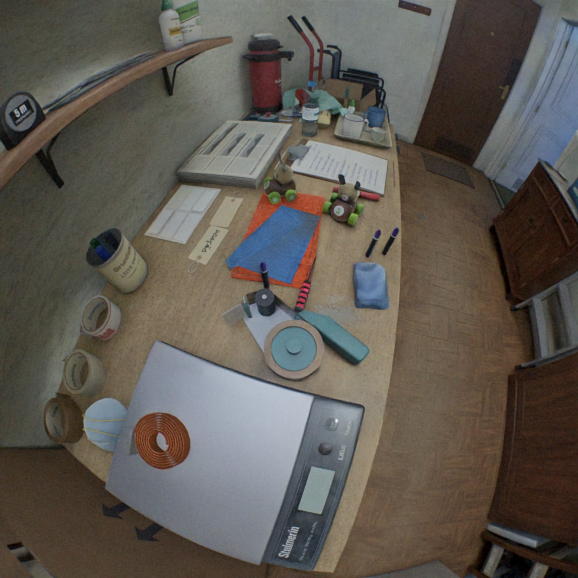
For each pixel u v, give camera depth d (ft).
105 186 1.463
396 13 3.576
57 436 0.907
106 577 0.295
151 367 1.150
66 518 0.501
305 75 5.642
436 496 2.448
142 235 1.864
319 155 2.390
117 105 1.236
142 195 1.923
